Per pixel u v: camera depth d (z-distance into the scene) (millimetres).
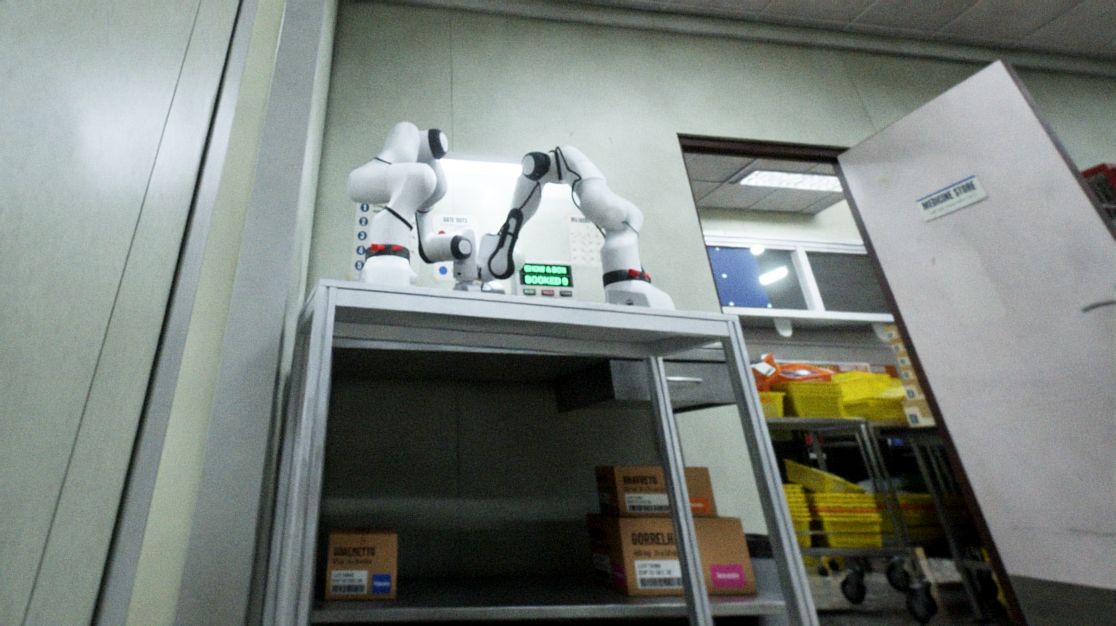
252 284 1496
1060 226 2247
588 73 3321
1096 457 2079
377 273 1446
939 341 2644
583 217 2838
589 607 1581
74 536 319
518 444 2283
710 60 3508
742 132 3254
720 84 3418
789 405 3061
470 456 2238
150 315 417
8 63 220
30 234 246
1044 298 2274
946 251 2652
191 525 1224
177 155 448
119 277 351
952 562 4415
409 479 2171
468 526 2120
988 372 2439
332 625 1926
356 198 1691
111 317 344
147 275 403
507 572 2066
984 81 2565
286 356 1758
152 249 409
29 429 260
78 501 321
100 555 361
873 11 3651
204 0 486
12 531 253
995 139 2499
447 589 1783
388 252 1528
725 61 3521
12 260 234
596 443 2324
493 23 3418
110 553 374
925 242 2750
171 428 1412
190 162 487
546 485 2223
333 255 2570
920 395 2850
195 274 518
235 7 608
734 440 2402
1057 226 2256
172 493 1346
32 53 235
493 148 2972
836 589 3297
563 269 2446
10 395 242
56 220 268
